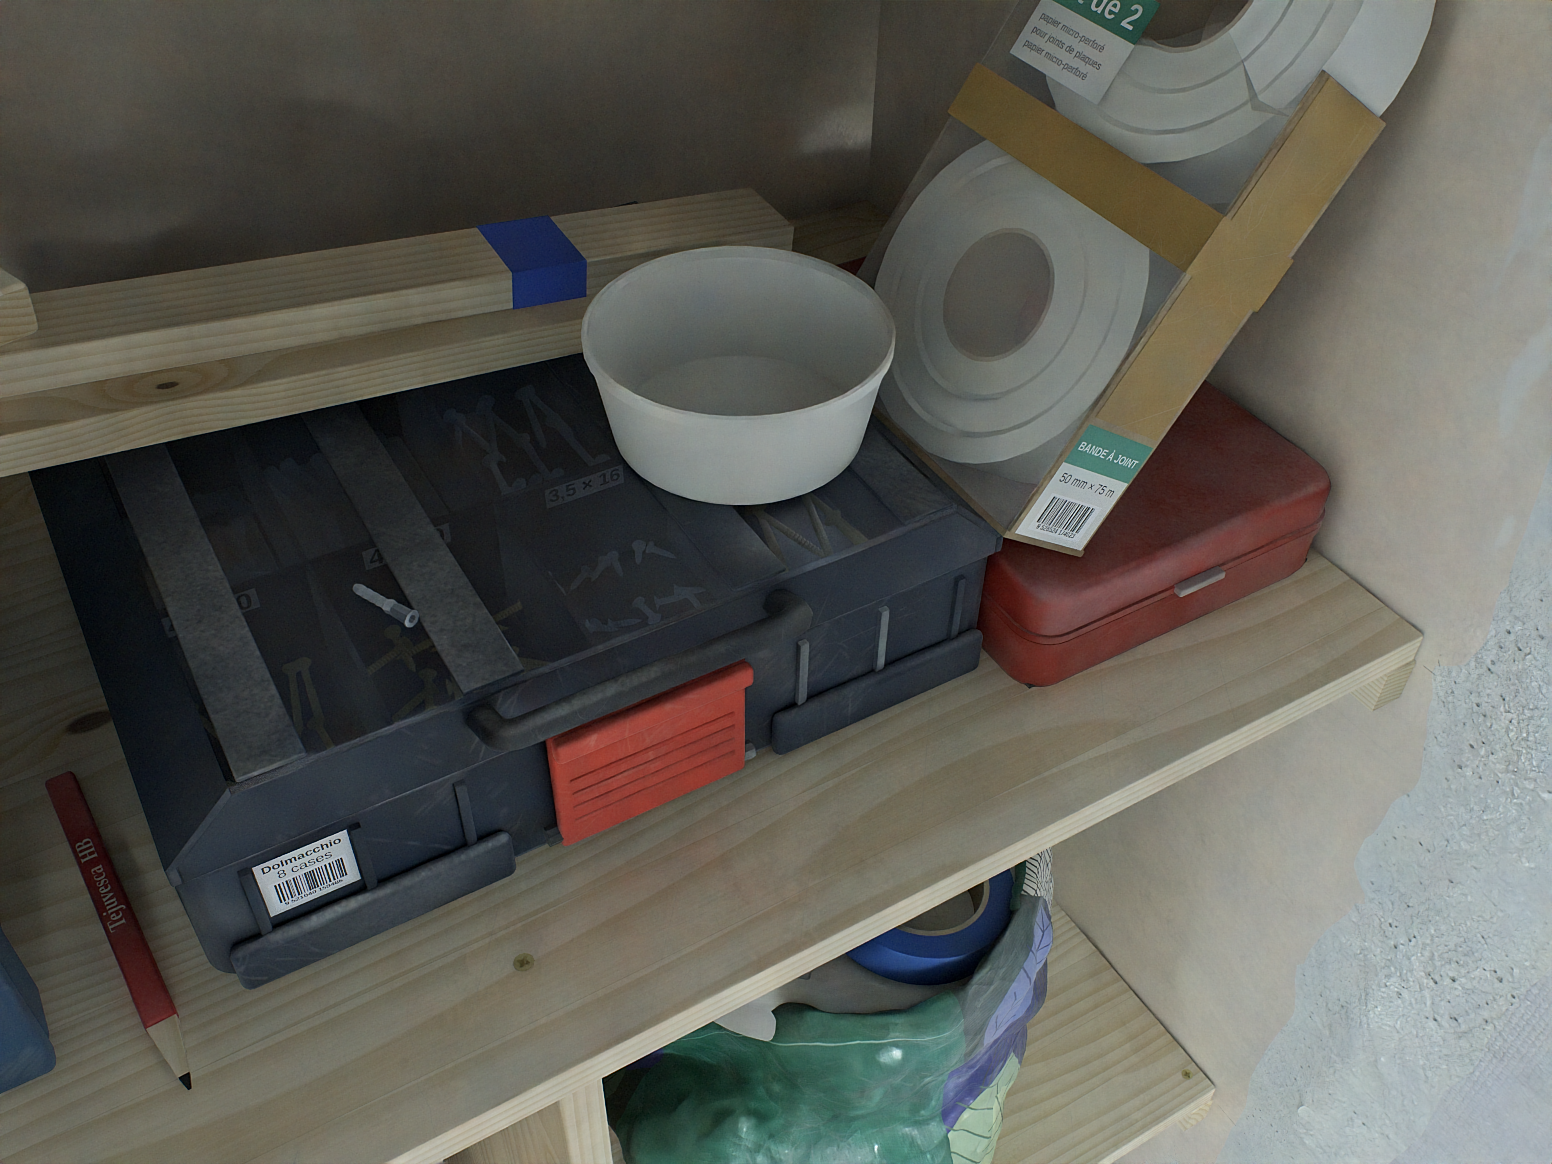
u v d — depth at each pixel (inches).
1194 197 22.06
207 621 20.99
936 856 23.53
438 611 21.26
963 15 33.47
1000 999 31.59
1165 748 25.34
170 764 19.85
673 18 33.45
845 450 23.28
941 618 25.17
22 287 21.36
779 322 25.66
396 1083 20.44
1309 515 27.35
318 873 20.76
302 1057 20.69
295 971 21.71
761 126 36.55
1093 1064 40.07
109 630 21.93
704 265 25.10
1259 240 22.51
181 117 29.08
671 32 33.64
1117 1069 39.98
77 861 22.77
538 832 22.89
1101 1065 40.06
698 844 23.60
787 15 34.99
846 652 24.30
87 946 21.94
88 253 29.75
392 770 20.29
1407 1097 32.72
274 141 30.35
